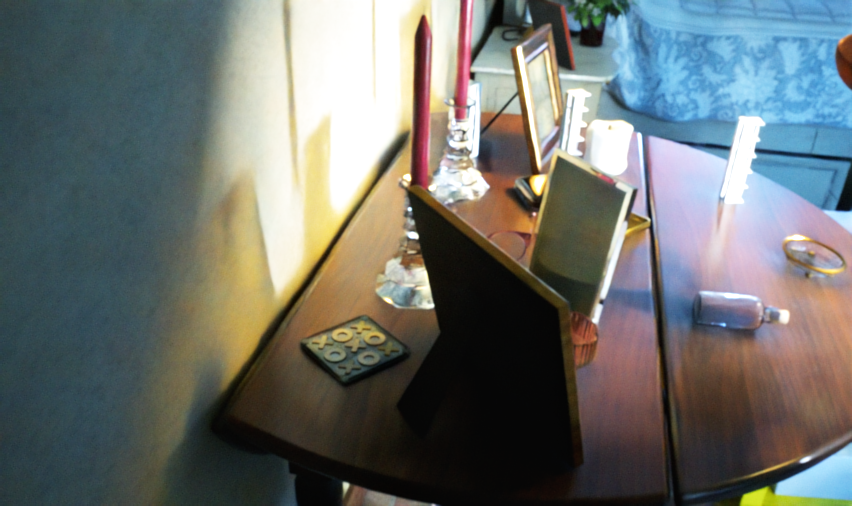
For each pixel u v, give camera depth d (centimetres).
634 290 96.6
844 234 112.0
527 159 133.9
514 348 68.8
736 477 69.0
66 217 52.7
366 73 120.9
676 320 91.0
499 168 130.0
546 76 133.6
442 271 77.4
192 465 77.8
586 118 211.9
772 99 246.9
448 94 199.0
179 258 69.2
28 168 48.3
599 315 87.0
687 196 122.0
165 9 61.4
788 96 245.1
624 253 105.0
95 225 56.1
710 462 70.6
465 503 66.8
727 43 242.9
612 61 218.4
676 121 256.7
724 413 76.6
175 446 73.5
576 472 69.0
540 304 59.7
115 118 56.7
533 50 126.0
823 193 271.0
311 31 94.4
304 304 91.9
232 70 74.5
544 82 132.5
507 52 224.1
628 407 77.0
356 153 121.5
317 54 97.6
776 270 102.1
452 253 72.5
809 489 132.0
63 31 49.8
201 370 76.8
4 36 44.8
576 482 68.0
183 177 67.9
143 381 65.9
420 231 78.1
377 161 135.4
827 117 246.3
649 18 247.9
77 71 51.7
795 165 268.2
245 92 78.1
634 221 113.0
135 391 64.8
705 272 101.1
